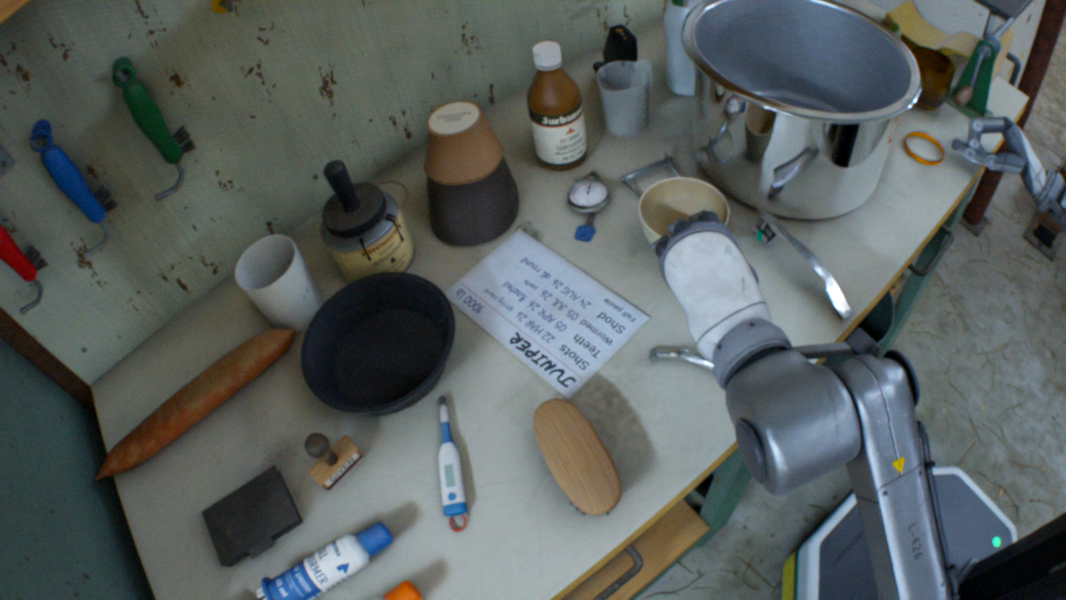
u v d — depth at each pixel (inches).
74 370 28.20
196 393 26.43
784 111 22.65
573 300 27.57
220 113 25.88
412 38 29.88
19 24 16.56
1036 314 58.94
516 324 27.34
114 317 28.34
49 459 23.11
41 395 25.70
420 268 30.09
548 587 21.00
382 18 28.03
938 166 28.93
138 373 29.48
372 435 25.49
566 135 30.17
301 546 23.10
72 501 23.04
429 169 28.95
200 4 21.77
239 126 26.99
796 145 24.40
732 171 28.09
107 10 19.06
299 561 22.75
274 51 25.64
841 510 43.60
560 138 30.26
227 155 27.54
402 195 33.21
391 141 33.50
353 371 27.16
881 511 15.33
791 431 15.21
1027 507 47.35
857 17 26.47
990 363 57.15
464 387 26.11
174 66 22.84
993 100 31.54
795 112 22.52
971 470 51.39
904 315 51.75
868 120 21.83
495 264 29.38
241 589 22.28
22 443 21.39
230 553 22.61
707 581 51.75
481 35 32.35
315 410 26.57
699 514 47.95
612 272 28.20
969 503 40.93
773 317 25.58
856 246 26.89
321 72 27.99
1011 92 31.86
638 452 23.35
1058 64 85.78
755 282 18.86
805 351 17.95
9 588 14.76
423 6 28.94
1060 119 76.84
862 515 16.69
